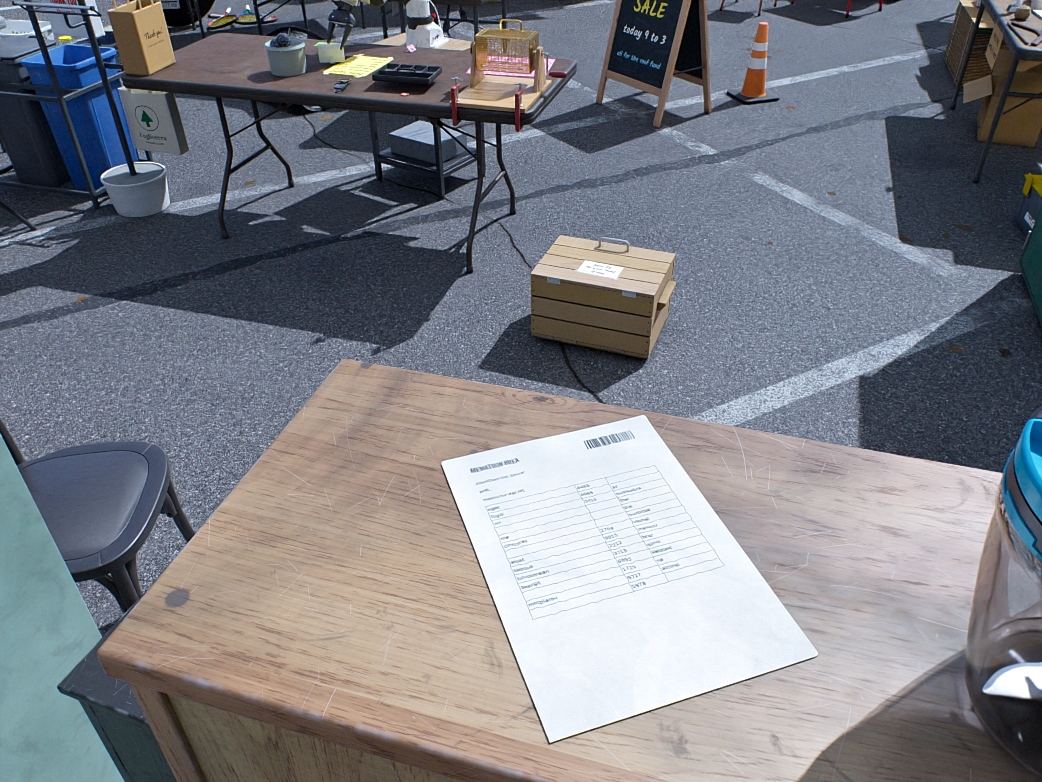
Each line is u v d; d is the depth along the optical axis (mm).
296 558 488
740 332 3250
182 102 5568
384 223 4058
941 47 6471
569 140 4936
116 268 3716
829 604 457
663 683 418
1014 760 385
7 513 987
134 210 4113
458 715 406
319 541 498
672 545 492
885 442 2716
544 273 3032
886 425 2786
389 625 449
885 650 433
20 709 1058
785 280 3574
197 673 426
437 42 4091
